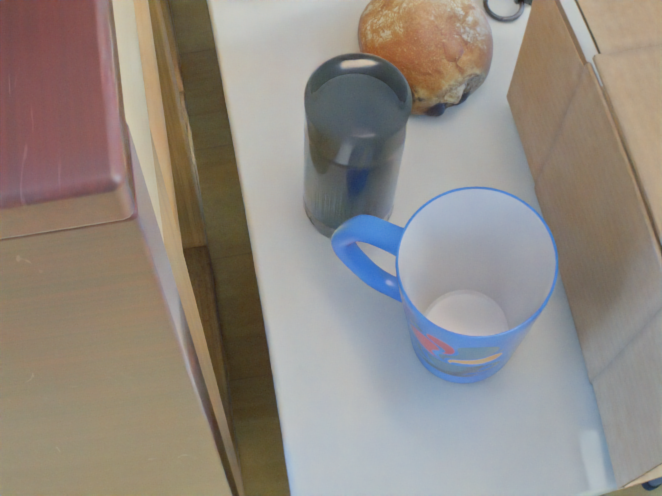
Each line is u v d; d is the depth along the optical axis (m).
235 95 0.685
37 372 0.375
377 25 0.641
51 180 0.249
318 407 0.561
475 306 0.571
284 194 0.639
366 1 0.711
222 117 1.548
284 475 1.241
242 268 1.408
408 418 0.548
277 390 0.572
